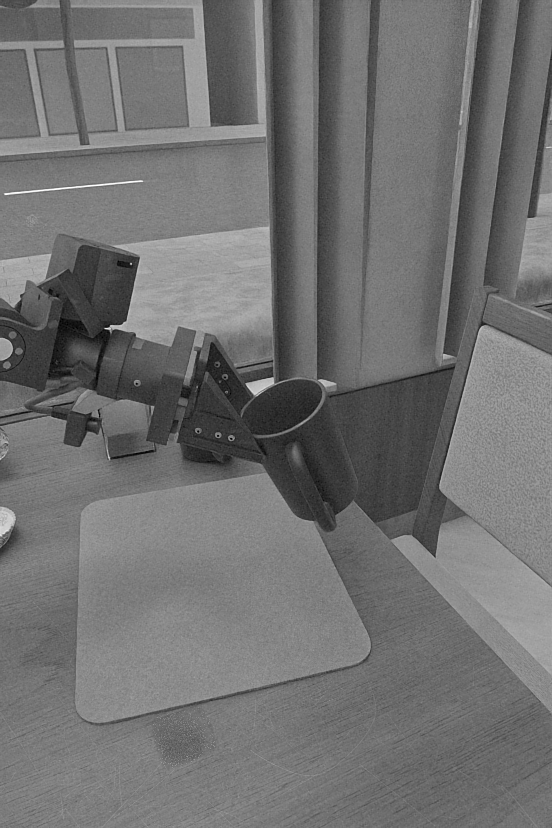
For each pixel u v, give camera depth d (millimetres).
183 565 675
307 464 560
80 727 510
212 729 506
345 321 1329
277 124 1136
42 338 480
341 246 1260
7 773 476
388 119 1256
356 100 1117
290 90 1094
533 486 894
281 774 471
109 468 852
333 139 1175
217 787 464
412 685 538
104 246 521
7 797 459
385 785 462
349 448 1592
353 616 605
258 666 556
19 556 698
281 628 594
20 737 502
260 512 753
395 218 1365
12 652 579
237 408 610
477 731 498
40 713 522
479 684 537
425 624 598
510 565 1717
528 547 912
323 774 471
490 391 956
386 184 1319
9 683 549
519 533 926
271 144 1138
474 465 1002
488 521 984
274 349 1280
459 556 1756
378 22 1125
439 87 1272
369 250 1373
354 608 614
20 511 771
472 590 1639
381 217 1349
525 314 888
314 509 539
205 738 499
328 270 1303
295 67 1070
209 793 460
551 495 865
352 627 593
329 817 442
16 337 467
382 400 1568
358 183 1186
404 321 1500
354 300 1298
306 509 597
